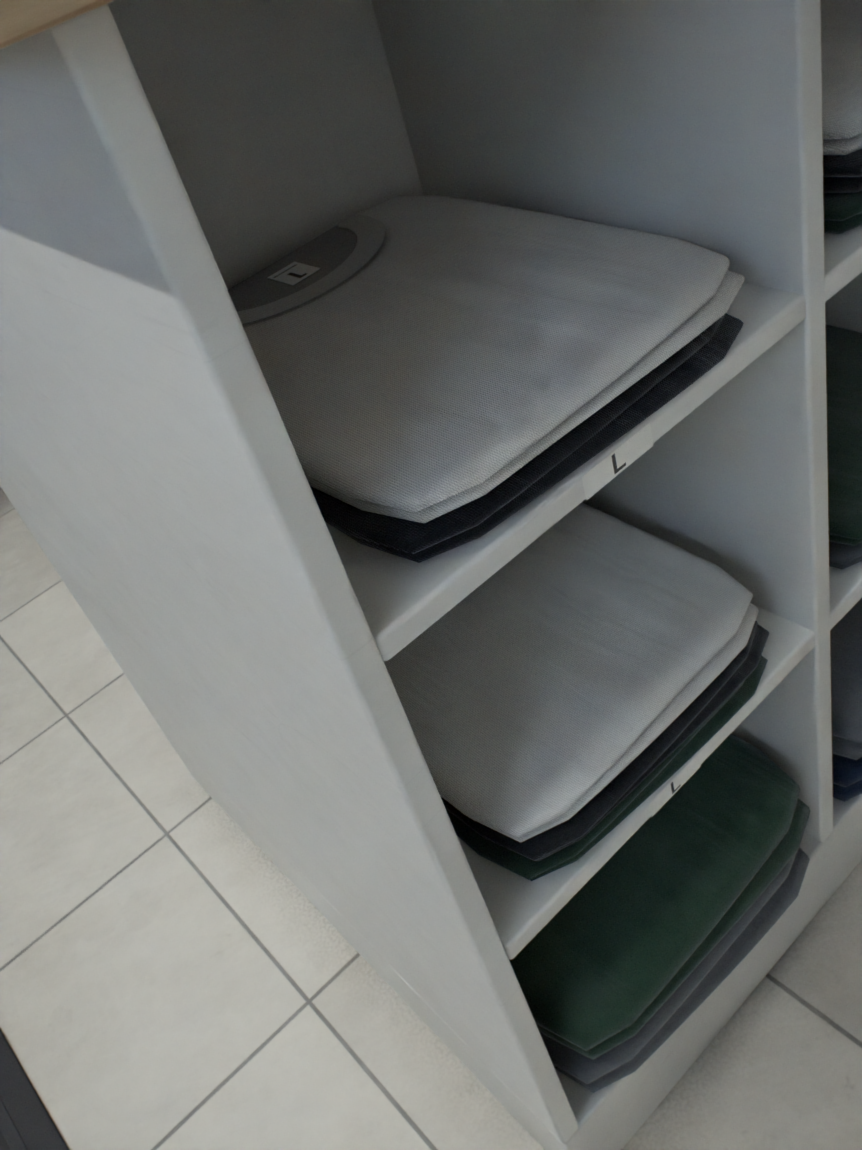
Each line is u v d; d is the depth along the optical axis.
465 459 0.432
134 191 0.296
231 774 0.938
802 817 0.805
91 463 0.571
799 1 0.457
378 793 0.516
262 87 0.644
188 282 0.317
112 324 0.383
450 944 0.613
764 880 0.773
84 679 1.459
